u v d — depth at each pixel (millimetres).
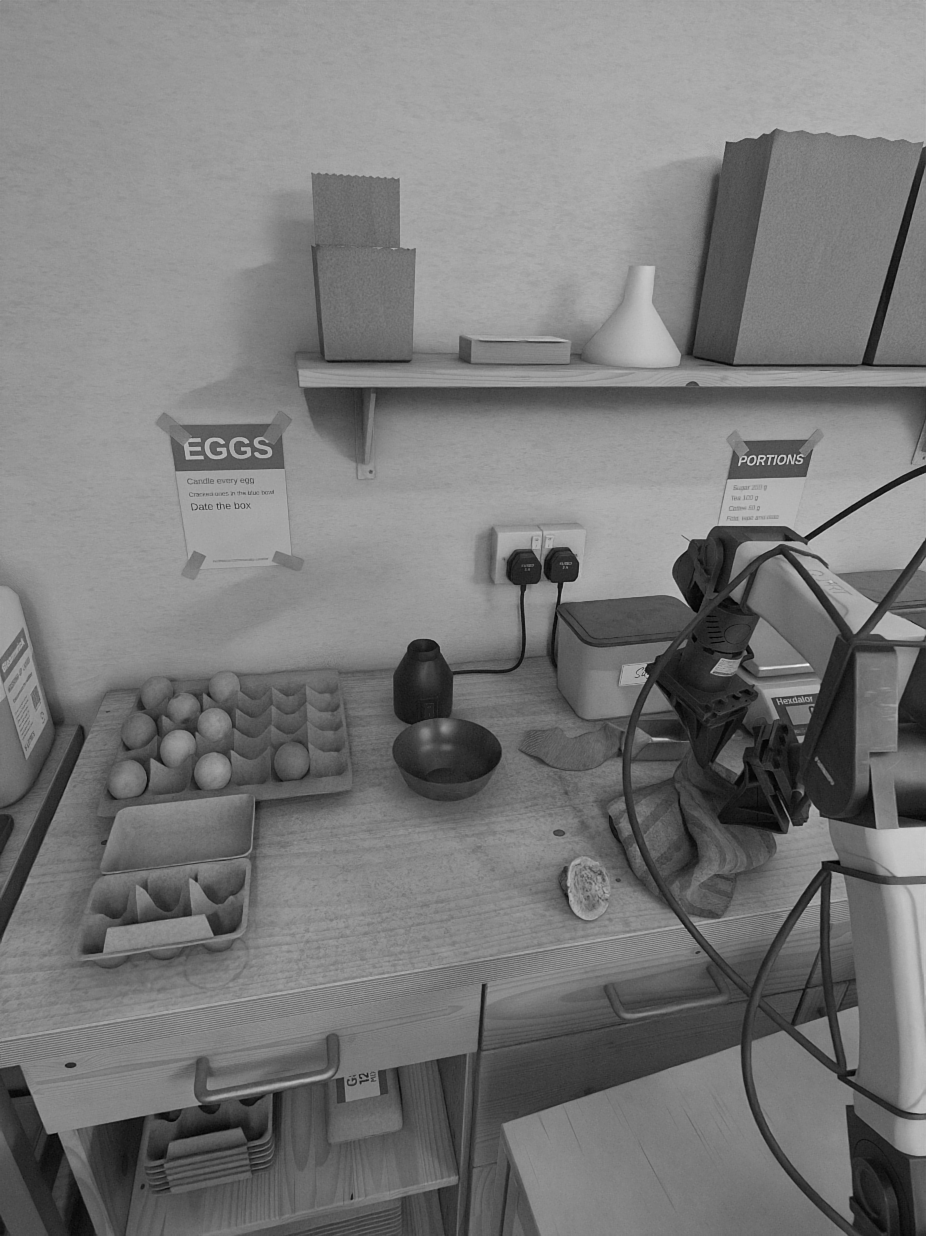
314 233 890
